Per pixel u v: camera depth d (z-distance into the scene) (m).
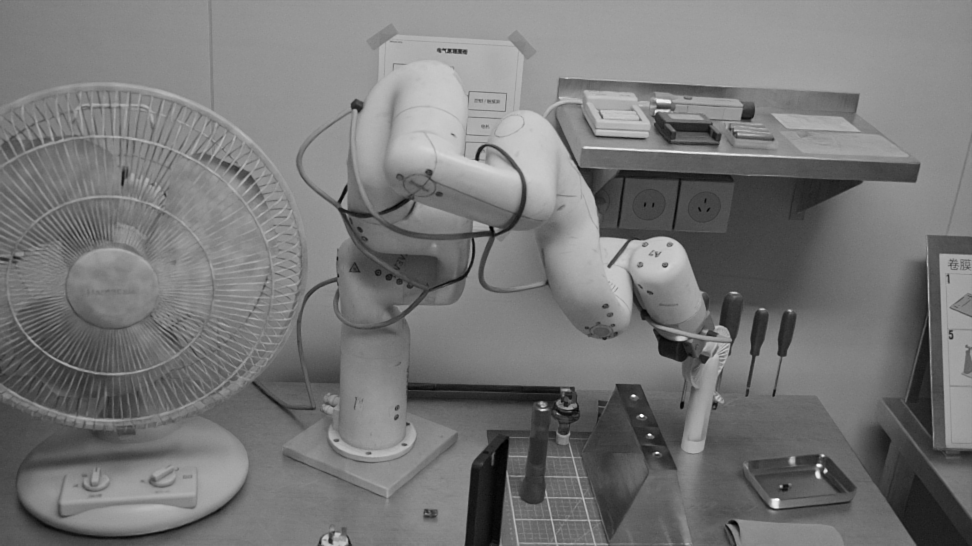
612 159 1.476
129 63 1.616
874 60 1.702
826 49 1.689
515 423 1.724
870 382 1.935
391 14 1.617
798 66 1.696
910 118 1.744
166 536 1.417
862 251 1.832
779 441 1.733
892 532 1.539
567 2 1.630
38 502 1.414
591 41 1.656
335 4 1.605
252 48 1.621
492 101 1.680
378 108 1.306
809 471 1.657
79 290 1.254
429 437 1.641
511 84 1.672
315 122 1.673
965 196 1.806
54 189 1.280
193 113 1.653
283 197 1.717
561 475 1.600
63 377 1.372
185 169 1.322
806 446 1.726
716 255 1.814
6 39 1.589
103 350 1.379
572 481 1.589
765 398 1.853
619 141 1.498
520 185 1.232
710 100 1.625
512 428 1.710
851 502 1.597
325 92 1.656
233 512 1.471
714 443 1.714
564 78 1.670
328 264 1.767
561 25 1.643
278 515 1.473
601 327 1.436
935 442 1.729
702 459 1.671
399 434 1.596
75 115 1.305
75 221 1.307
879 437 1.984
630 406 1.553
